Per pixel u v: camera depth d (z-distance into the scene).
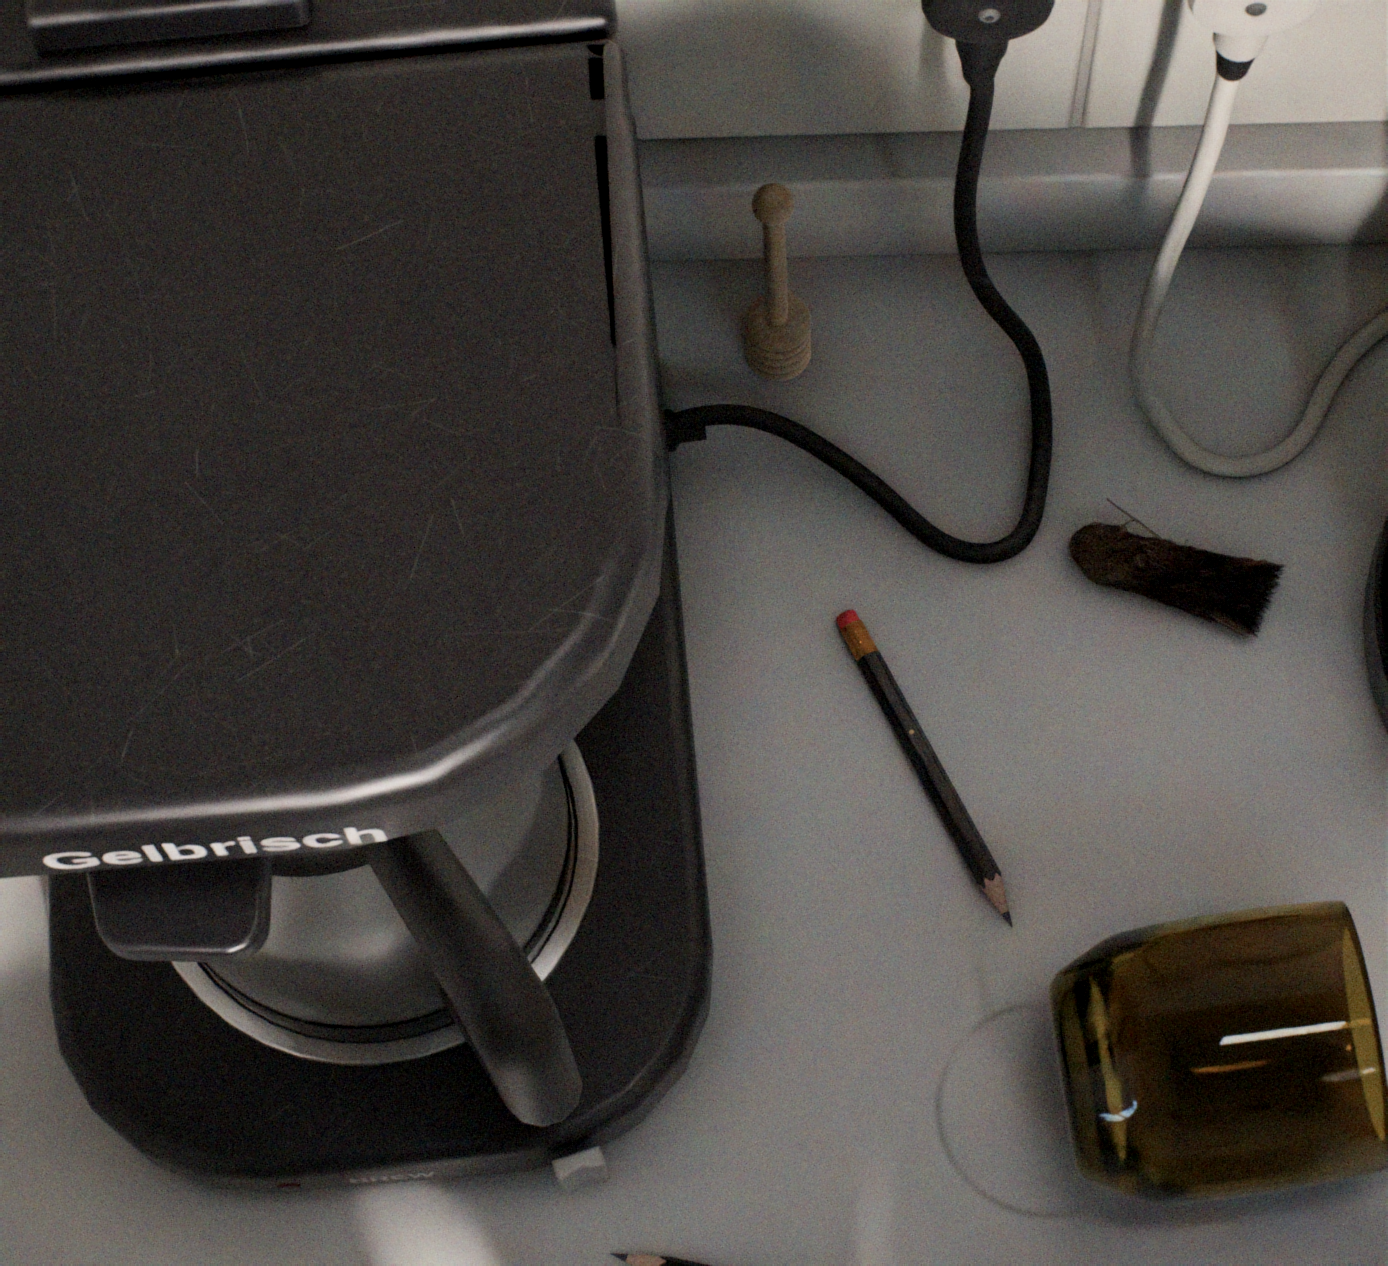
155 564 0.657
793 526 1.016
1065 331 1.036
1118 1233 0.937
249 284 0.678
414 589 0.653
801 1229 0.941
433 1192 0.948
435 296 0.676
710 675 1.000
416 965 0.865
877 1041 0.959
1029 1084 0.953
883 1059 0.957
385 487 0.661
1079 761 0.987
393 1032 0.921
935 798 0.979
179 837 0.648
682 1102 0.955
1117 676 0.996
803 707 0.996
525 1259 0.940
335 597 0.653
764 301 1.014
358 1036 0.927
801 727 0.993
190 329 0.675
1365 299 1.037
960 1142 0.948
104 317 0.676
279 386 0.670
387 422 0.666
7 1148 0.956
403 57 0.704
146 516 0.661
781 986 0.966
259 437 0.666
